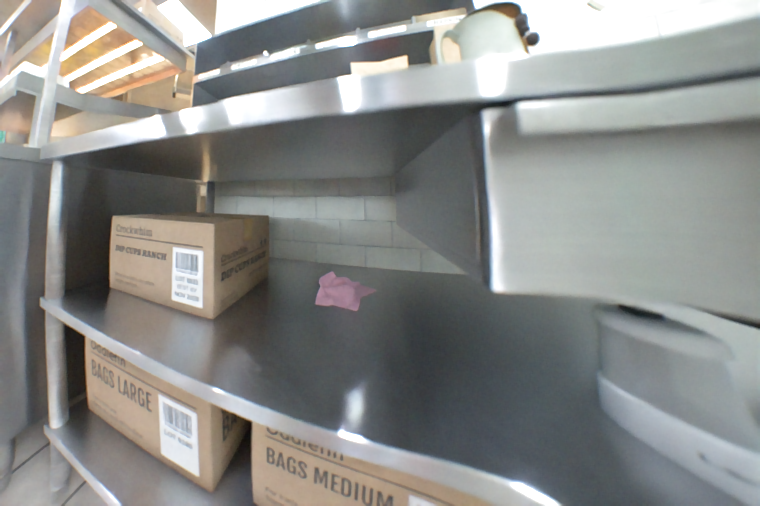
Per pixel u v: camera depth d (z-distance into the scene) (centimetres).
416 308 46.8
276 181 101.6
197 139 32.1
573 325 33.8
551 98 16.1
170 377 28.8
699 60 12.1
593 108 12.8
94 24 77.7
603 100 12.6
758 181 11.7
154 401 40.4
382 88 20.6
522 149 16.8
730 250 11.8
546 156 16.1
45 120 54.2
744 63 11.6
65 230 49.9
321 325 41.5
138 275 51.6
